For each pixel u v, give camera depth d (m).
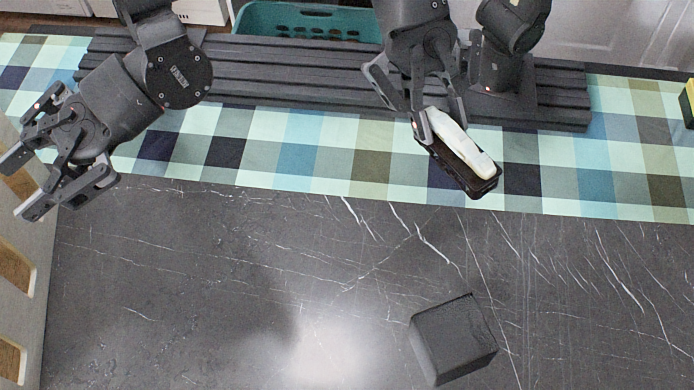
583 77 0.930
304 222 0.831
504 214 0.832
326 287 0.773
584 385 0.684
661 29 1.792
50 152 0.911
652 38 1.846
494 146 0.902
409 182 0.868
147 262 0.796
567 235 0.809
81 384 0.693
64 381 0.695
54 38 1.069
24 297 0.698
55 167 0.507
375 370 0.706
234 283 0.778
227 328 0.740
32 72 1.018
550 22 1.890
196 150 0.909
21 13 2.449
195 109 0.957
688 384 0.676
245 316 0.750
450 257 0.795
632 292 0.754
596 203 0.838
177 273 0.786
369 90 0.930
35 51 1.050
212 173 0.883
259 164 0.892
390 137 0.917
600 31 1.882
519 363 0.705
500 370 0.701
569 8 1.829
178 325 0.742
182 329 0.739
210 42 1.002
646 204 0.834
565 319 0.736
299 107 0.947
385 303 0.758
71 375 0.700
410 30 0.588
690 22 1.746
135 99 0.514
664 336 0.715
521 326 0.734
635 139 0.904
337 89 0.933
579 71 0.947
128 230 0.826
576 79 0.930
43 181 0.811
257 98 0.947
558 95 0.909
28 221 0.515
